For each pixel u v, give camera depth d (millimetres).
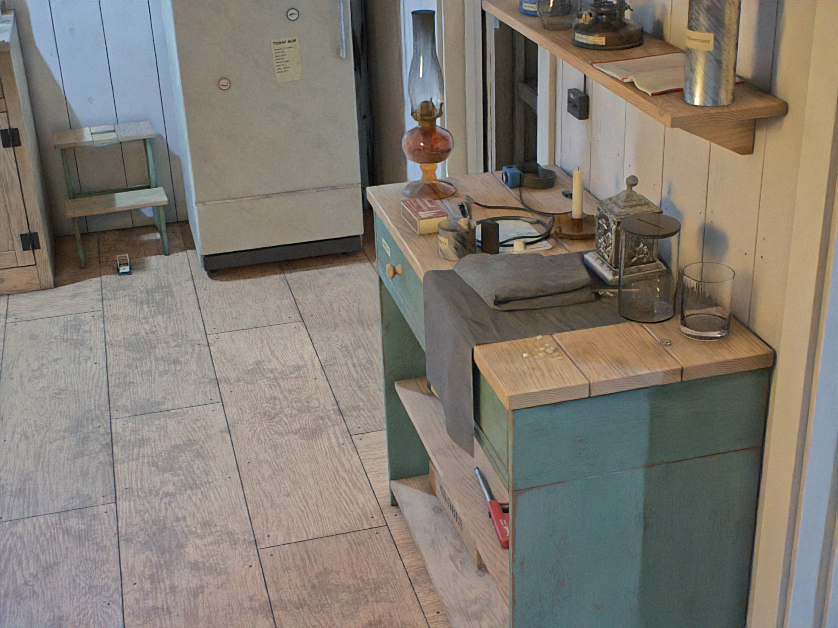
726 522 2110
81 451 3383
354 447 3351
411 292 2488
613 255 2210
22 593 2828
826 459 1936
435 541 2820
